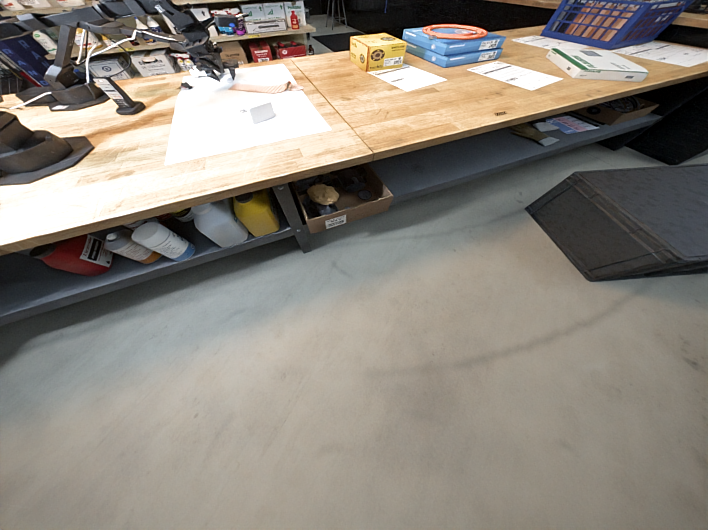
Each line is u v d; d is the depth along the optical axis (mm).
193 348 845
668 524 564
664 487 602
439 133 699
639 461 634
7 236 465
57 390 769
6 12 1743
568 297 940
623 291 952
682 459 635
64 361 826
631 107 1328
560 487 606
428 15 2862
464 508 587
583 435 671
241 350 837
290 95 921
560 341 834
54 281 733
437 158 1136
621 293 947
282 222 878
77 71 2199
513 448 656
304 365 802
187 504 601
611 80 955
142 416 720
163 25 2432
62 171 610
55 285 723
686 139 1400
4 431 704
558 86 926
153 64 2320
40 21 431
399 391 748
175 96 943
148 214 524
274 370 794
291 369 795
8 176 589
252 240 825
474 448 658
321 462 646
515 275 1010
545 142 1189
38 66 2077
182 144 688
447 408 717
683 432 670
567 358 799
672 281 976
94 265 709
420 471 630
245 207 677
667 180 945
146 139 713
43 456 666
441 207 1294
